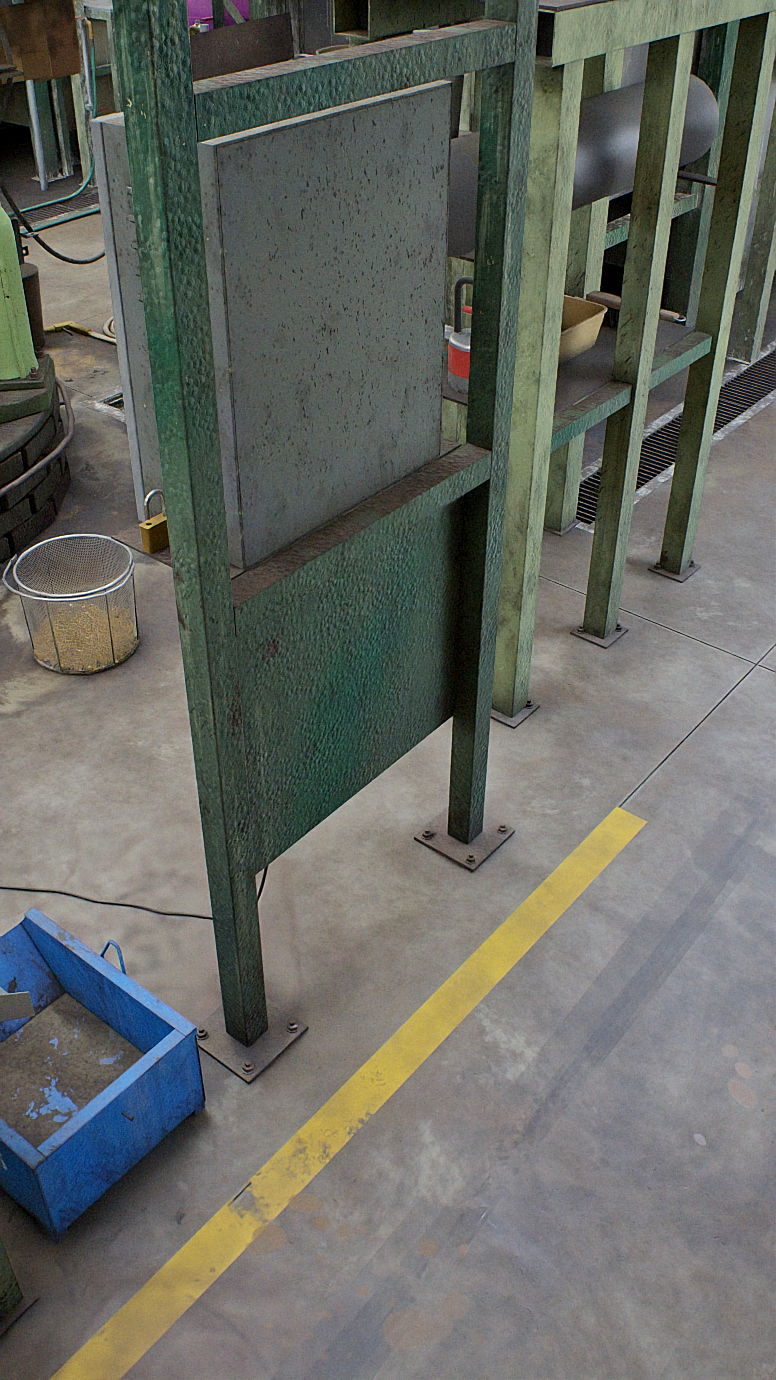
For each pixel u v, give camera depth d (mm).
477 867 2333
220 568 1484
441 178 1601
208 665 1540
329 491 1674
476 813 2345
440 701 2159
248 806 1729
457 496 1848
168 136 1174
